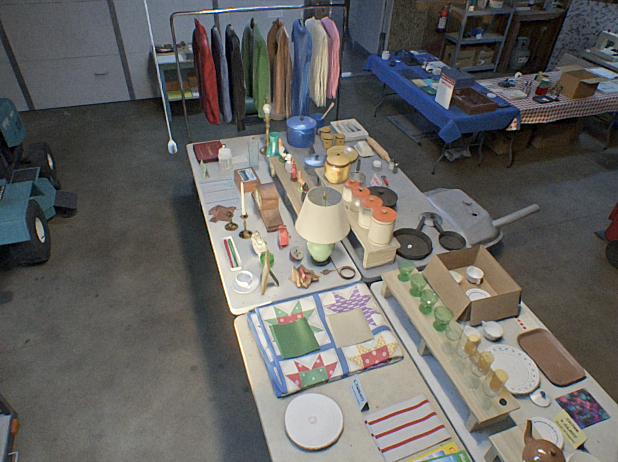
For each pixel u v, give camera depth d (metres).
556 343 2.189
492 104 4.209
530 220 4.186
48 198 3.887
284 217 2.903
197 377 2.811
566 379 2.048
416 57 5.381
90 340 2.995
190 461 2.421
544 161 5.040
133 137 5.134
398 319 2.288
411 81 4.765
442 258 2.480
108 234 3.825
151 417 2.602
